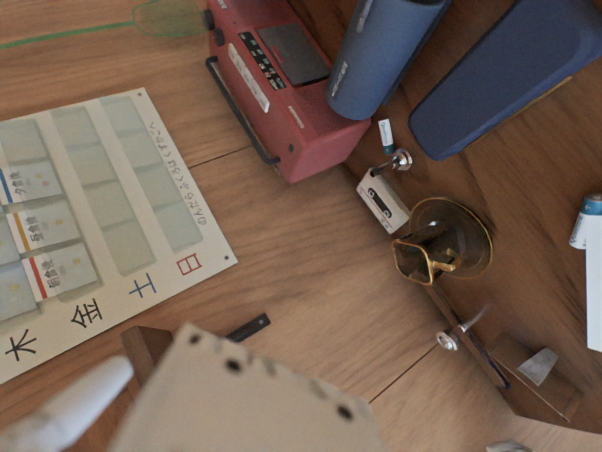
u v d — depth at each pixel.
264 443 0.063
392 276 0.488
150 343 0.263
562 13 0.186
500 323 0.381
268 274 0.444
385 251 0.502
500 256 0.340
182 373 0.073
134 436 0.056
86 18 0.550
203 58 0.576
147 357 0.243
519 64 0.217
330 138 0.387
